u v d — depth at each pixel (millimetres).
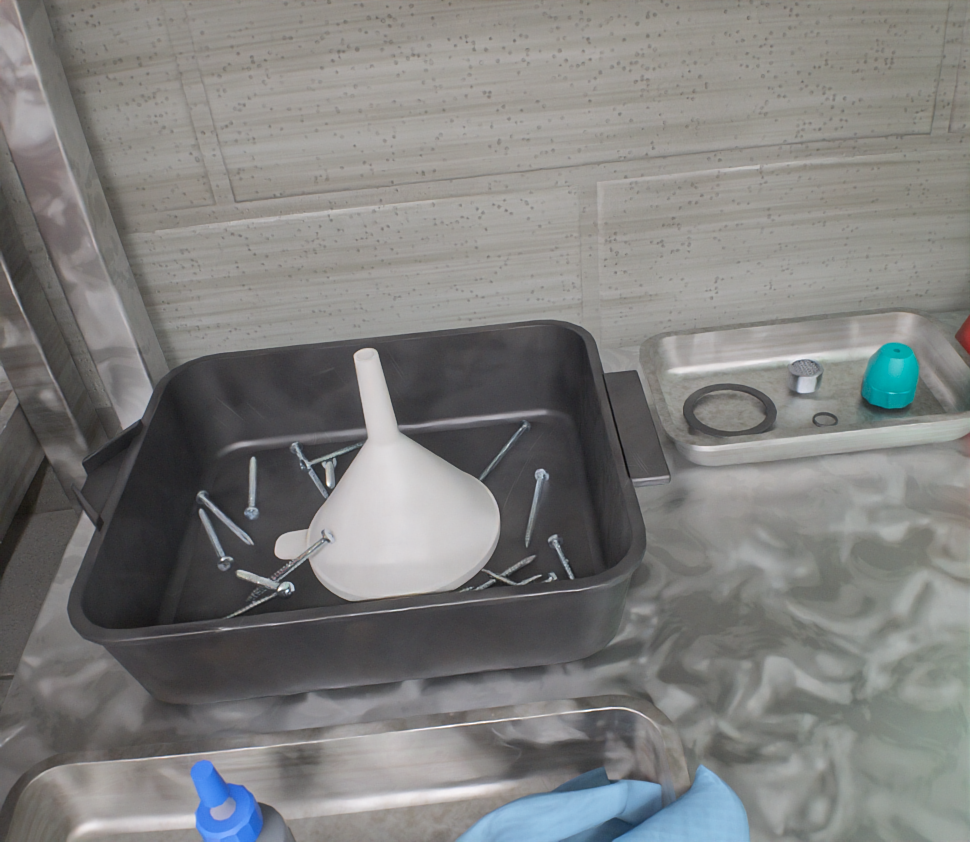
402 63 558
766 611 468
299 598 496
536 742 391
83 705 455
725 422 591
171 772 387
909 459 550
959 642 443
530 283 661
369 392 455
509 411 606
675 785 353
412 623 410
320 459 567
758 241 654
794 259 666
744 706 425
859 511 519
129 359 605
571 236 640
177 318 658
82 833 395
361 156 593
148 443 515
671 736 370
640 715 380
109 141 572
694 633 460
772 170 620
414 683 450
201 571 518
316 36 543
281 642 412
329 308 662
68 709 454
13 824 361
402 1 534
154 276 636
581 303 676
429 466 491
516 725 385
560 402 598
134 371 612
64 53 533
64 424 639
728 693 431
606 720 387
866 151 618
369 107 573
